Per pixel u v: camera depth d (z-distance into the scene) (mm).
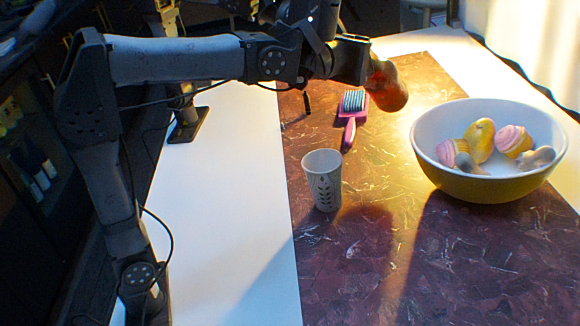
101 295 1859
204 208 944
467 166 696
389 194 878
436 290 680
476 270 697
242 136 1163
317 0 597
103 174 572
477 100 890
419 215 817
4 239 1542
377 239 786
